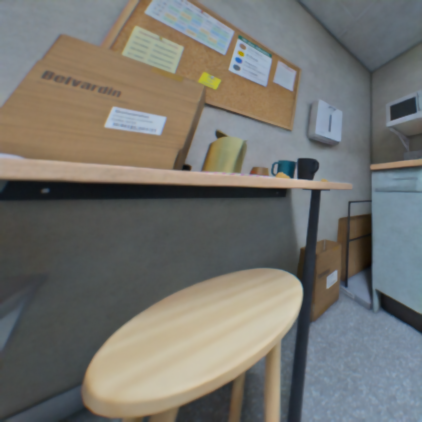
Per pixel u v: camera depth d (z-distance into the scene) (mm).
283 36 1249
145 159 464
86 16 597
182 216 694
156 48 712
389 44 1830
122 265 567
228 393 521
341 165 1498
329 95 1535
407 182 924
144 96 484
